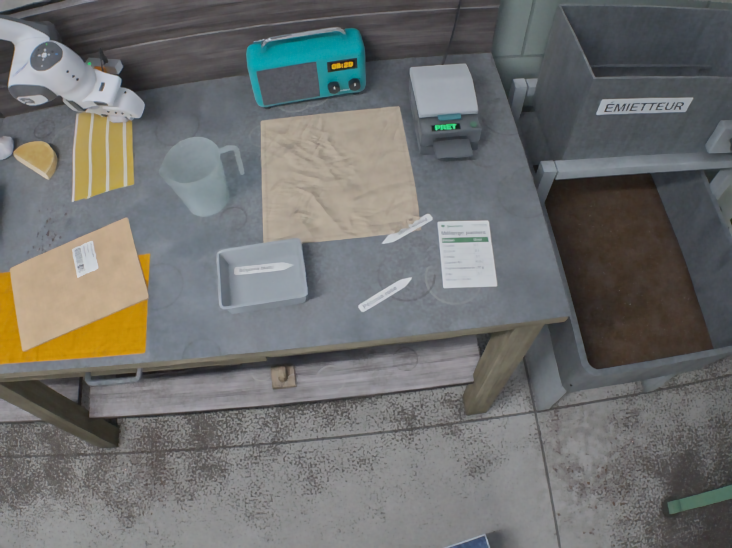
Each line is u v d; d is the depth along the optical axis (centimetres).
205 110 137.5
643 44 138.9
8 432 191.7
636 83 117.5
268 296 114.8
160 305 114.7
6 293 116.6
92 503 180.9
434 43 140.1
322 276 116.7
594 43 138.2
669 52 141.6
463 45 141.5
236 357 112.2
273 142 132.1
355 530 177.2
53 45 104.2
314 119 134.8
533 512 177.7
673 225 175.4
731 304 149.0
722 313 153.1
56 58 104.0
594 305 163.0
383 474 185.1
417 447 188.8
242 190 126.5
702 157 141.3
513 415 192.5
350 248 119.4
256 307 111.5
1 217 125.8
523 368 199.8
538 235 119.8
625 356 156.2
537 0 134.8
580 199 178.8
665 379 180.9
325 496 182.3
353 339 110.7
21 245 122.1
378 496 182.0
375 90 138.6
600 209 177.3
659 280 165.3
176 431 192.5
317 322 112.4
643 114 127.0
